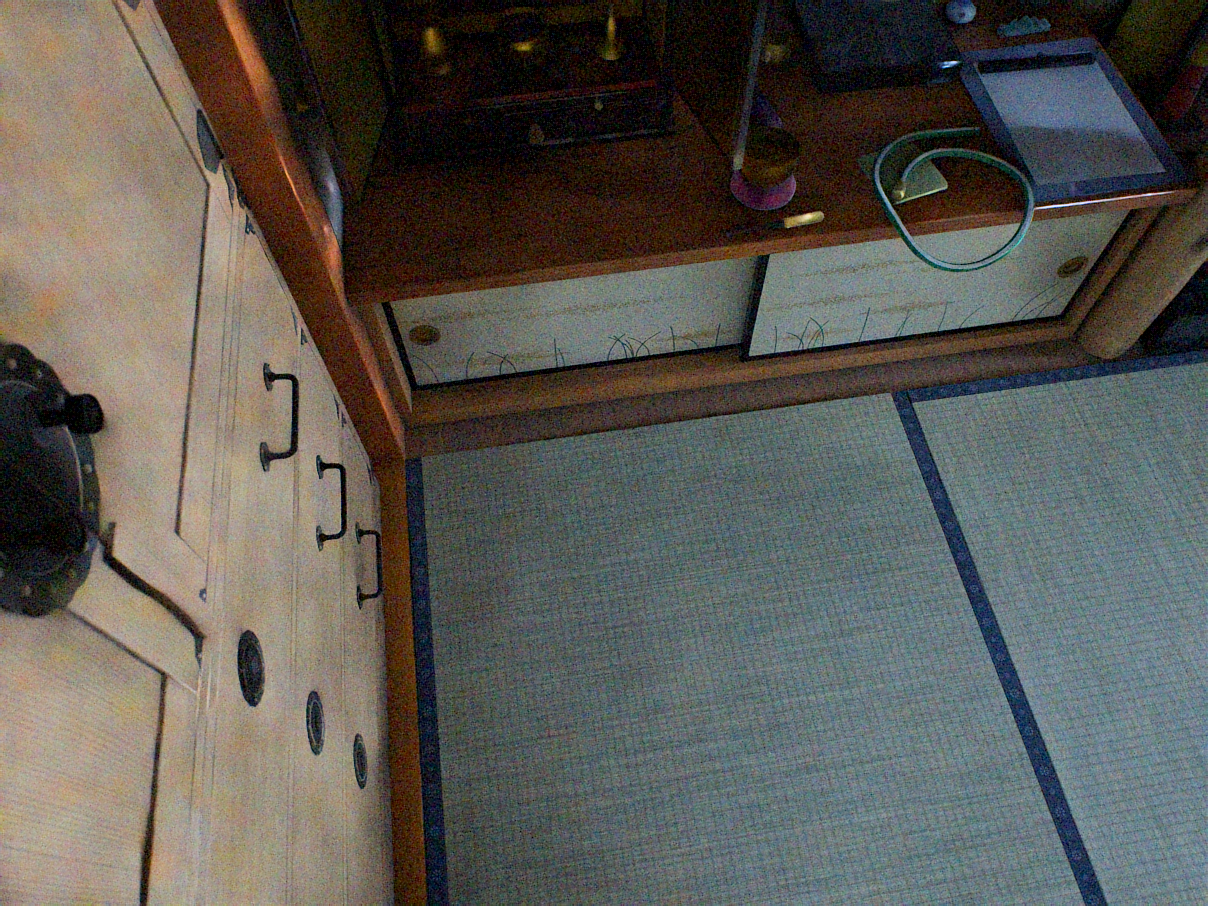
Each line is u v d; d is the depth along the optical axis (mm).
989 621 1482
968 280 1592
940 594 1507
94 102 676
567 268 1321
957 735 1391
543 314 1541
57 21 635
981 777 1360
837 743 1386
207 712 717
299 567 1027
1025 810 1336
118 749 579
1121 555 1540
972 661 1449
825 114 1479
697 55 1237
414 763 1374
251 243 1017
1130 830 1321
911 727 1397
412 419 1658
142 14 786
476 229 1355
